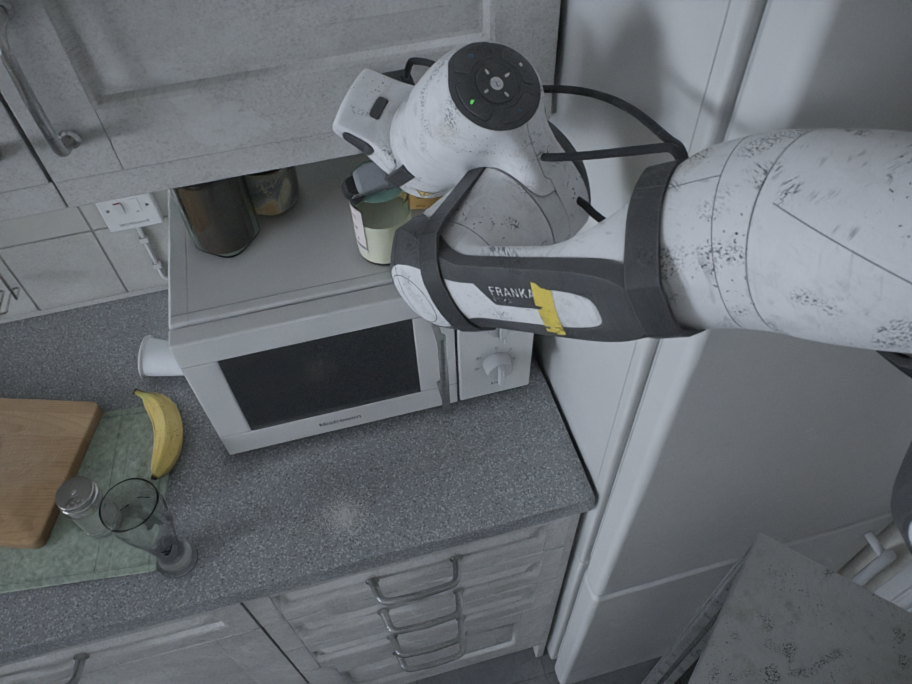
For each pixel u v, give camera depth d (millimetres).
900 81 423
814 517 1090
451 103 489
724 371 647
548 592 1282
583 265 403
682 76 521
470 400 1073
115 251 1157
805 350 657
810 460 888
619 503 891
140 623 896
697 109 511
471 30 699
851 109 431
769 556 892
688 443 749
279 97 692
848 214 303
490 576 1149
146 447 1032
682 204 372
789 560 888
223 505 974
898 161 297
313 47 669
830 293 316
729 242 351
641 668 1667
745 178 348
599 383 865
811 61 396
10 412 1050
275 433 994
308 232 922
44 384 1115
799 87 409
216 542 940
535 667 1676
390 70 701
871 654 814
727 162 364
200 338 816
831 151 322
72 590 904
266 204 905
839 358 689
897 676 797
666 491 839
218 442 1039
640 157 619
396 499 973
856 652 816
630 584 1104
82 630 872
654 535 952
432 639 1321
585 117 721
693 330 406
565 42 728
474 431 1038
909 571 1298
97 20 597
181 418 1067
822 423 805
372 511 963
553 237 552
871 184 299
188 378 857
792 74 406
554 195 540
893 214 289
